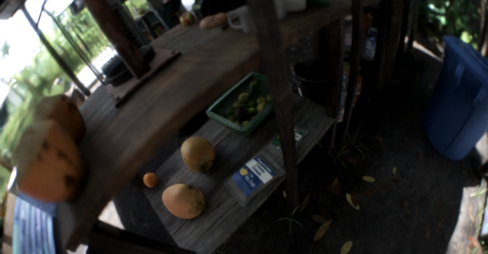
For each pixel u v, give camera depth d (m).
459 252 0.578
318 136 0.804
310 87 1.120
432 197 0.798
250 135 0.884
